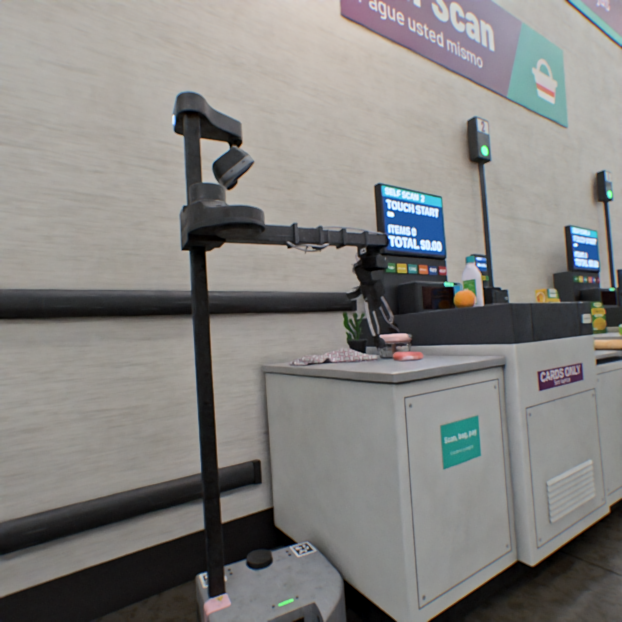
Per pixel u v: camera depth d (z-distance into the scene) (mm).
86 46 1213
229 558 1356
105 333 1192
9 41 1108
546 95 2835
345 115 1778
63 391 1123
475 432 1057
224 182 1090
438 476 967
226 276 1418
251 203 1491
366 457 992
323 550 1170
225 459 1373
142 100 1294
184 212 930
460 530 1000
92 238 1188
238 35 1504
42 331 1105
